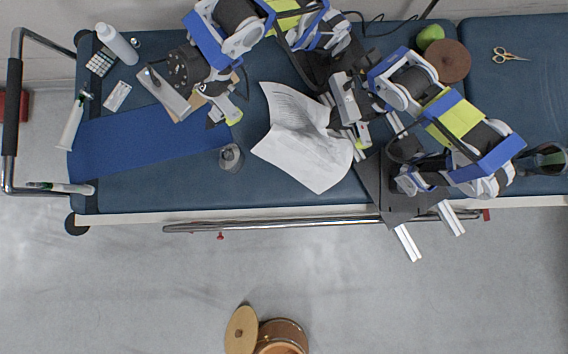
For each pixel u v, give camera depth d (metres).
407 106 0.539
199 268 1.633
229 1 0.453
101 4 1.090
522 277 1.619
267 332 1.465
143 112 0.938
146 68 0.461
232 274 1.628
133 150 0.922
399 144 0.886
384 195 0.858
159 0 1.082
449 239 1.646
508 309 1.598
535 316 1.594
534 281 1.616
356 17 1.230
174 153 0.919
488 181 0.507
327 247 1.644
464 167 0.503
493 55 0.960
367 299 1.608
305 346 1.435
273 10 0.478
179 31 0.977
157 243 1.651
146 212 0.918
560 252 1.635
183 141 0.924
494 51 0.956
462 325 1.589
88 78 0.956
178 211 0.919
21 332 1.595
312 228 1.658
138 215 0.978
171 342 1.584
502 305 1.601
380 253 1.639
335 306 1.604
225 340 1.545
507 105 0.938
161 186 0.911
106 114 0.940
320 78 0.904
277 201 0.905
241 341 1.456
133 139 0.926
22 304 1.613
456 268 1.627
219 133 0.927
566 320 1.591
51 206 1.679
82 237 1.656
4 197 1.687
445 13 1.226
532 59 0.957
